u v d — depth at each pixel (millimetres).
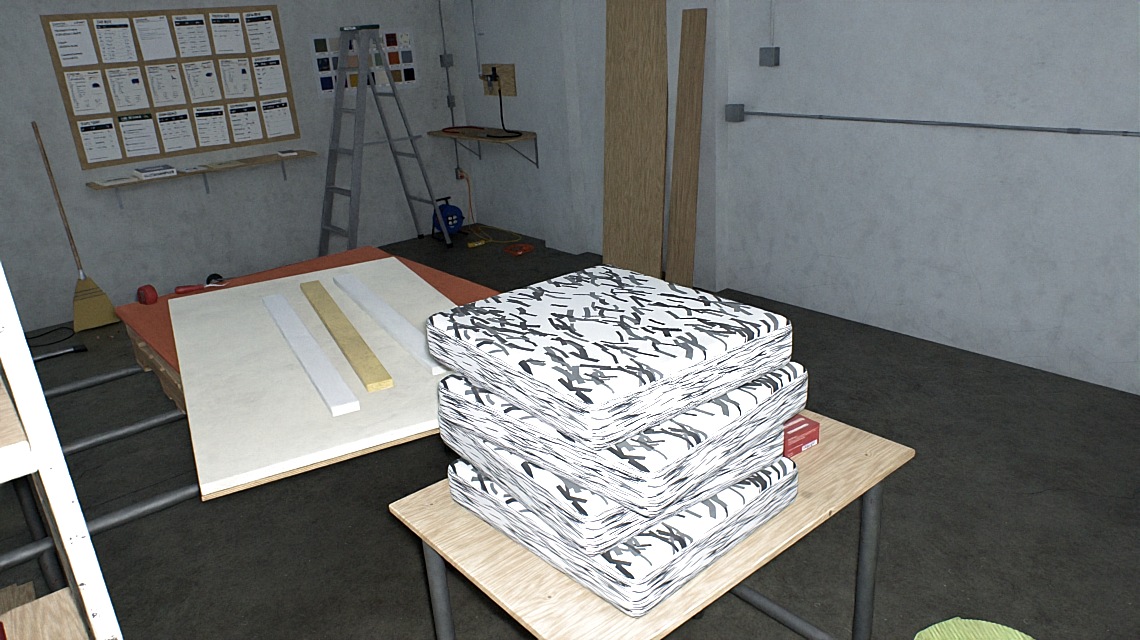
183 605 2733
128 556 3016
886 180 4349
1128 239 3545
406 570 2832
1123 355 3686
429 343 1651
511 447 1476
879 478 1743
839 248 4690
